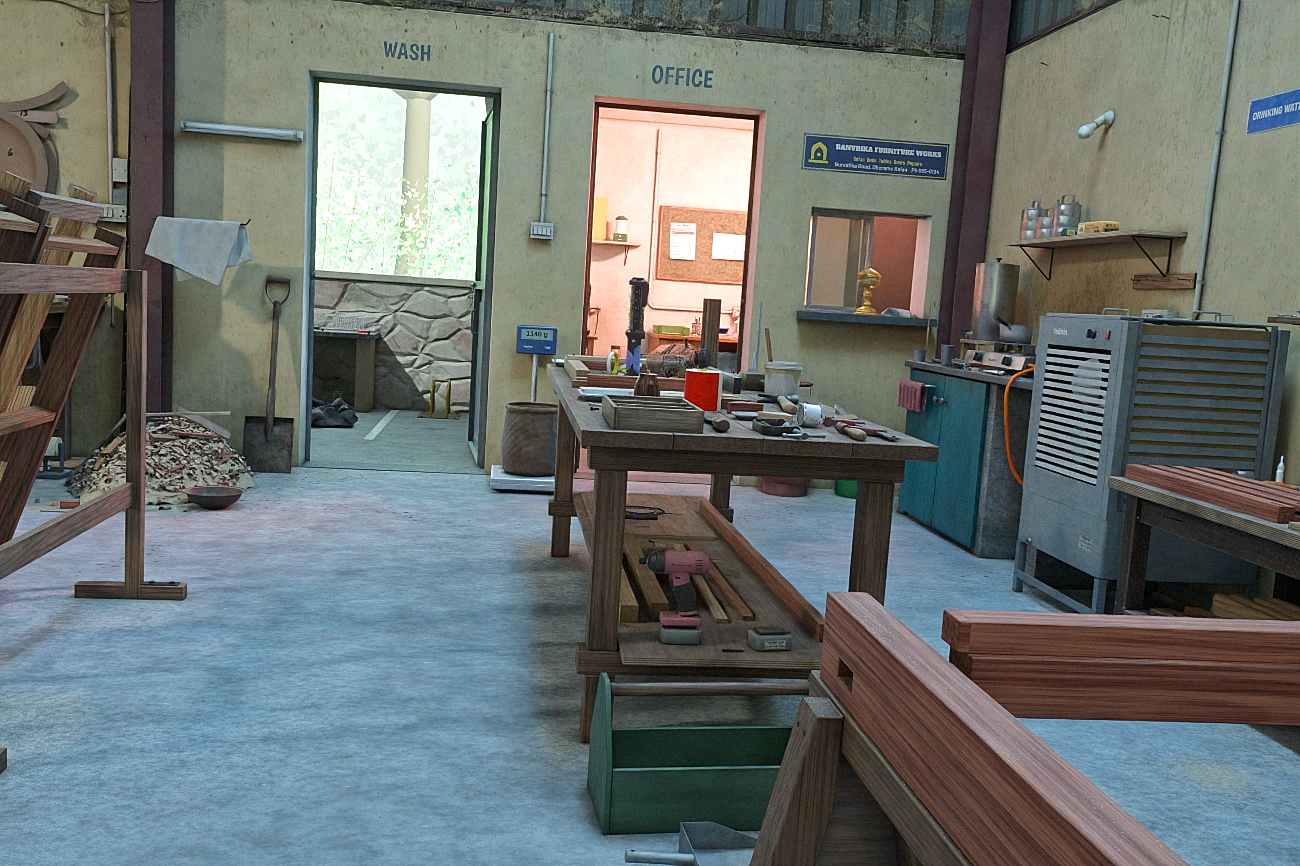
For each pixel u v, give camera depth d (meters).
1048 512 4.203
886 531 2.692
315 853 2.090
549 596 3.933
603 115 9.174
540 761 2.552
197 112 5.976
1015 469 4.987
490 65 6.121
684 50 6.233
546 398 6.382
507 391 6.351
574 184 6.252
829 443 2.518
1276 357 3.813
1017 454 4.979
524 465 5.906
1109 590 4.557
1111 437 3.799
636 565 3.240
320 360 9.274
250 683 2.928
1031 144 5.883
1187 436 3.820
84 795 2.267
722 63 6.266
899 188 6.473
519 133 6.183
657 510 4.282
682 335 9.070
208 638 3.264
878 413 6.625
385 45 6.044
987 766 0.866
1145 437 3.801
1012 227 6.051
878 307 7.387
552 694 2.979
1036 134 5.833
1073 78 5.482
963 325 6.402
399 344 9.333
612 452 2.589
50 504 4.892
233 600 3.654
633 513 4.181
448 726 2.721
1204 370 3.796
